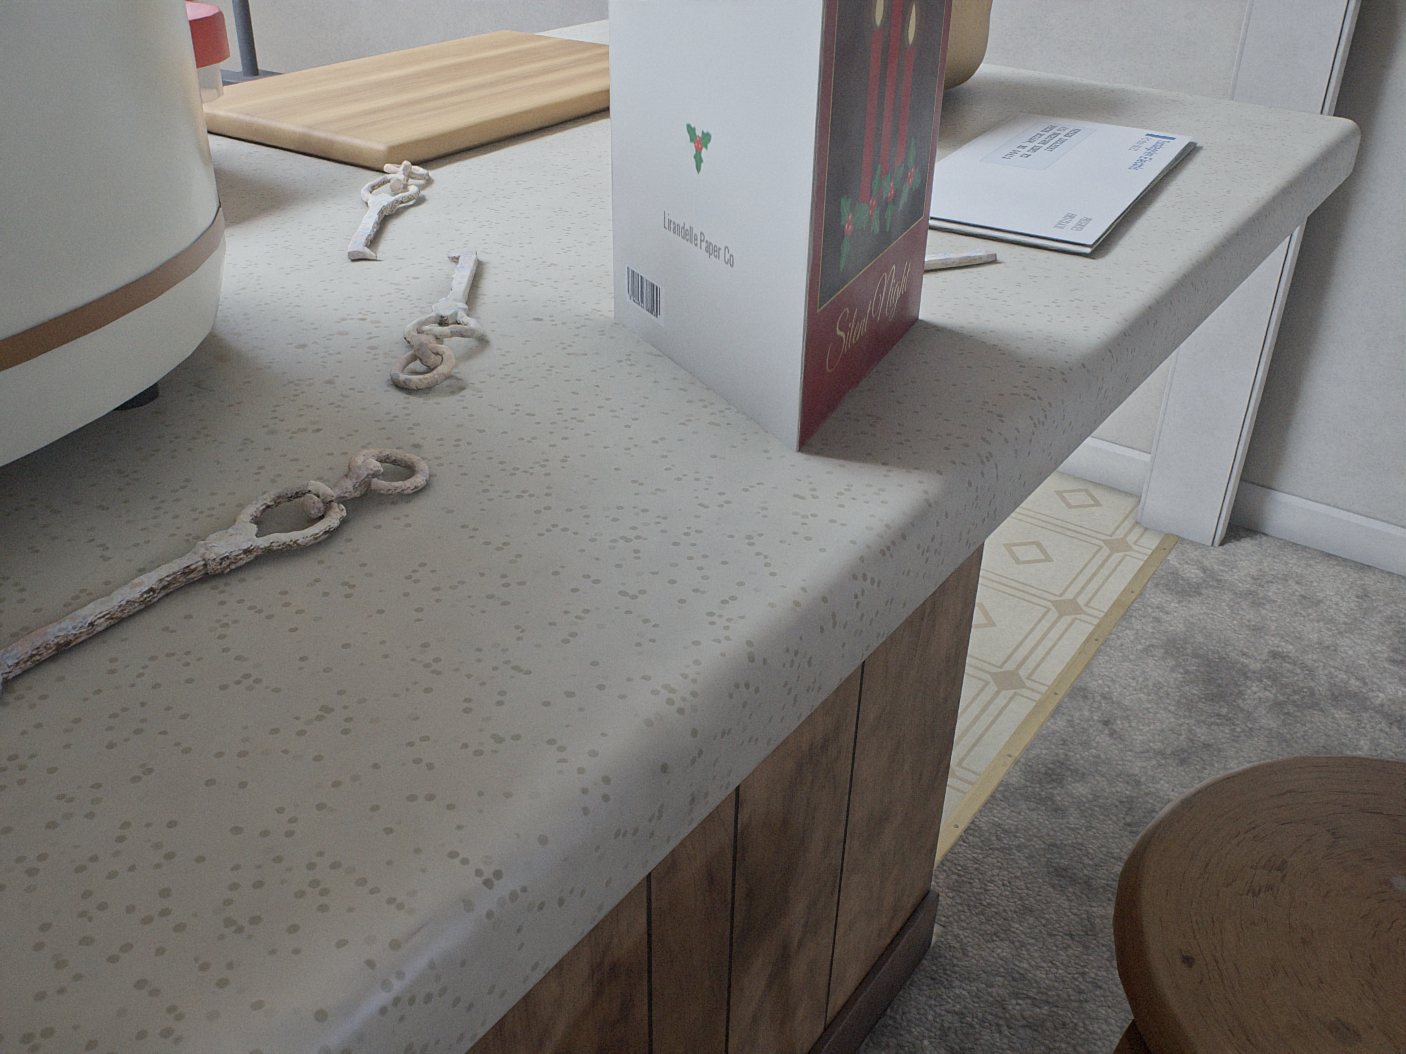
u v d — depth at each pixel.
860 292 0.410
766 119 0.359
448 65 0.821
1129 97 0.855
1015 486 0.421
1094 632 1.886
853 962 1.189
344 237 0.562
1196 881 0.633
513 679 0.290
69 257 0.333
